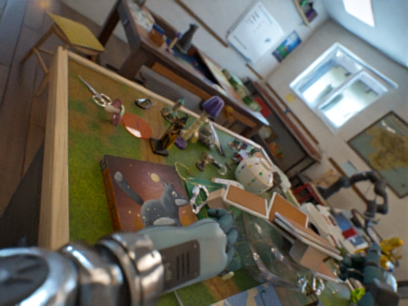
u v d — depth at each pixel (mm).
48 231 270
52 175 308
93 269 130
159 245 181
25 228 542
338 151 3799
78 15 2871
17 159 1200
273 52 4591
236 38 4043
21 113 1395
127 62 1605
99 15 3049
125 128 500
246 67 4647
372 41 3664
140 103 618
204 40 3872
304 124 4296
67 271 120
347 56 4161
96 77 550
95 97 496
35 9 2265
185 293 339
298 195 3937
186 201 447
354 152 3638
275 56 4689
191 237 198
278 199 541
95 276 128
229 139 935
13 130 1288
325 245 409
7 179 1105
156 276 155
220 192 510
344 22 3981
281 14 4001
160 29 1671
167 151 537
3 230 720
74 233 285
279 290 506
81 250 144
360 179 2733
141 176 404
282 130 4573
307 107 4330
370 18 3149
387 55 3610
